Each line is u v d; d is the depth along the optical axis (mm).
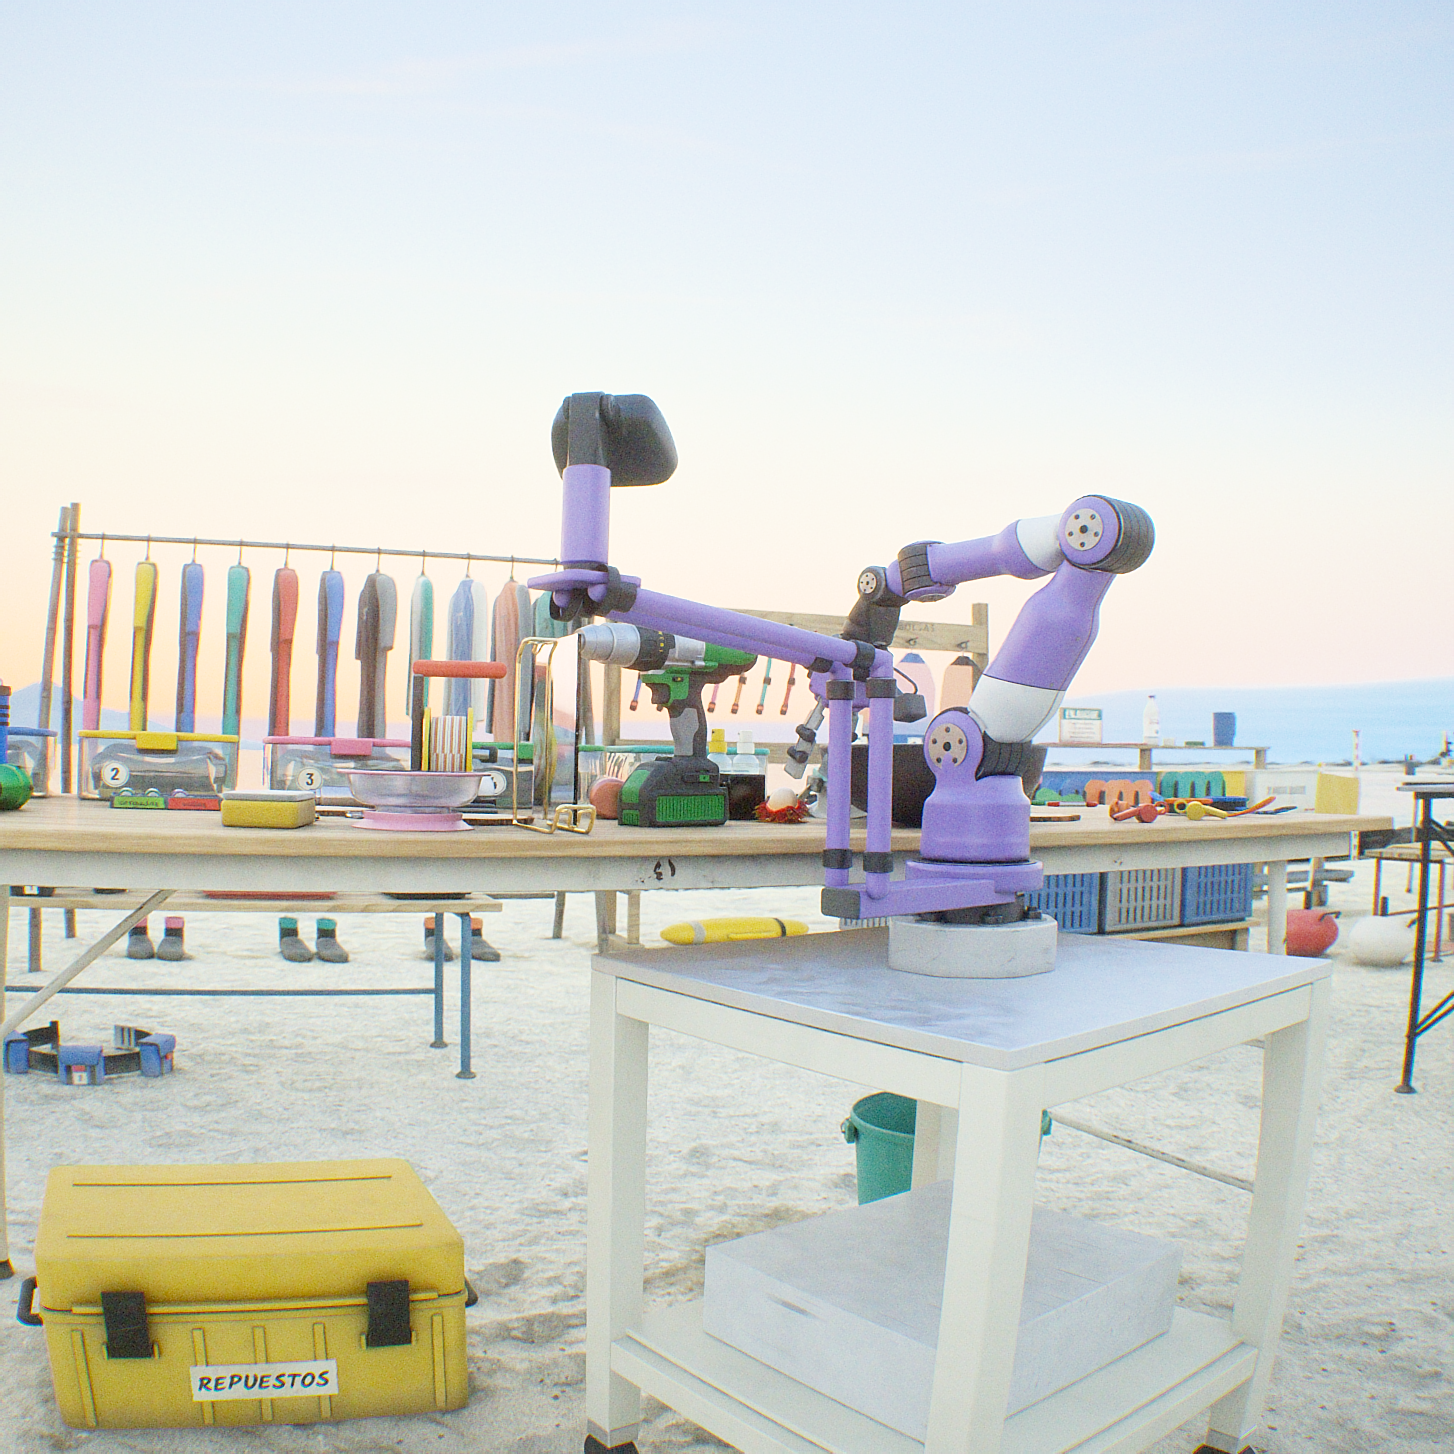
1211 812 1414
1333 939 4282
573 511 839
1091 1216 1837
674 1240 1796
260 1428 1127
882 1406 872
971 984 962
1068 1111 2480
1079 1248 1029
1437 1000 3340
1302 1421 1079
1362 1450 986
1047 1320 890
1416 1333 1241
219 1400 1114
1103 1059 792
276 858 996
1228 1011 892
